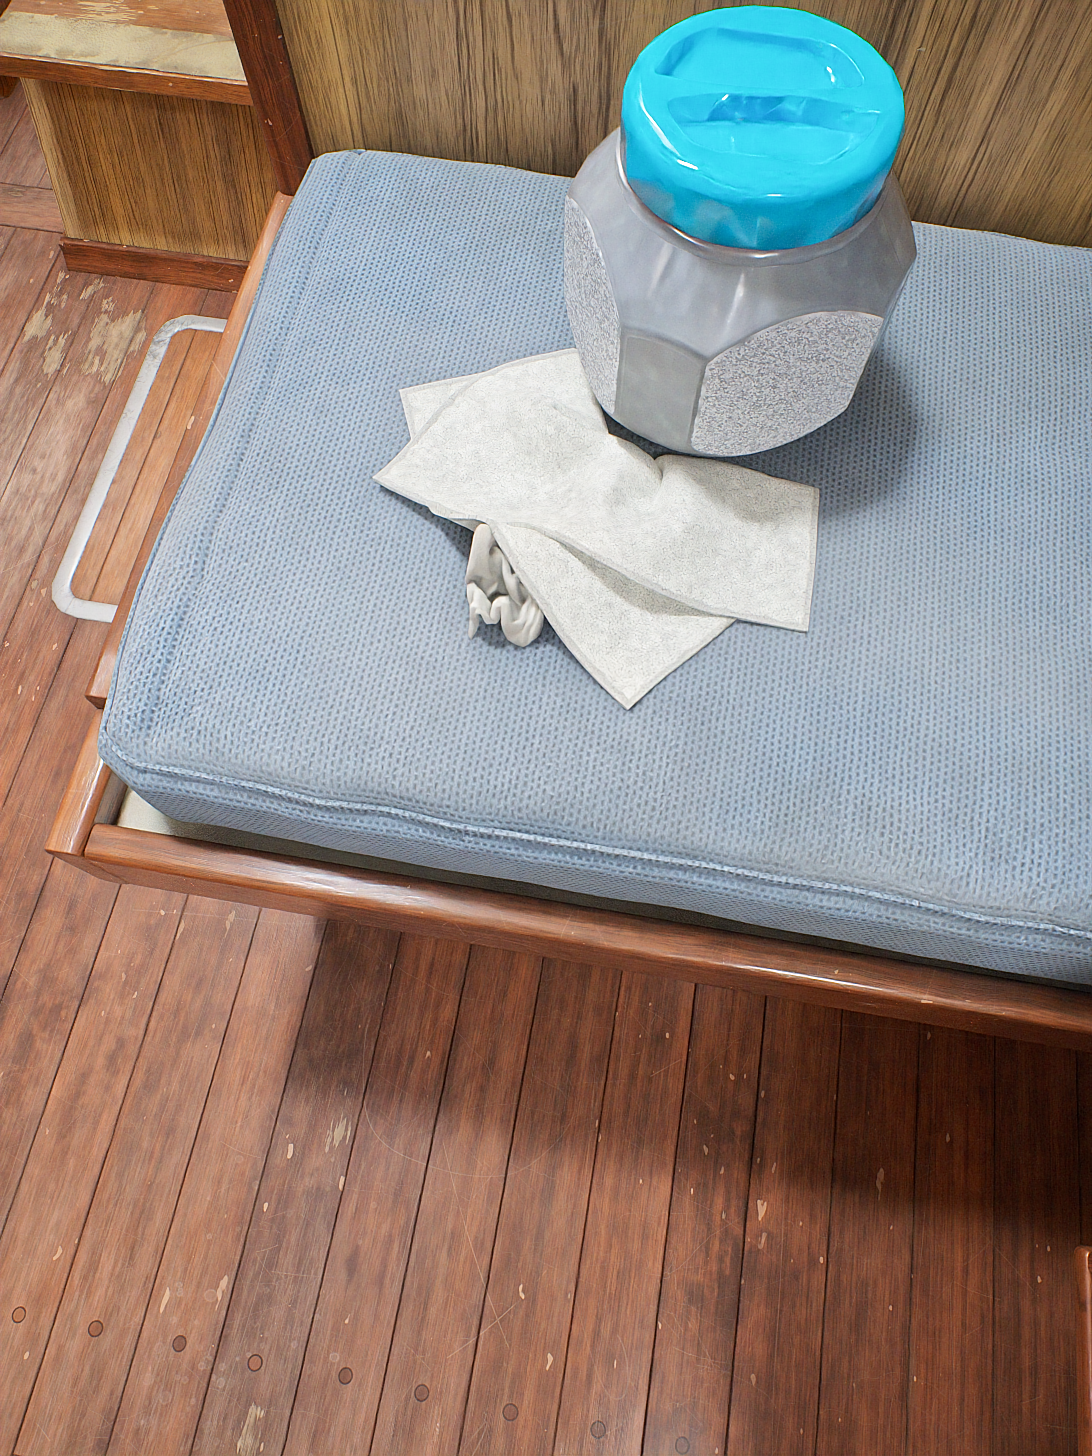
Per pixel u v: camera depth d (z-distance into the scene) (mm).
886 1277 816
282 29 583
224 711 474
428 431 524
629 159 398
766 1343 799
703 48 409
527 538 462
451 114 615
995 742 466
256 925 927
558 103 597
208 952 916
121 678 489
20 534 1086
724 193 374
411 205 596
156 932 923
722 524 495
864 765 462
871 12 520
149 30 948
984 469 523
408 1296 811
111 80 942
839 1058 882
